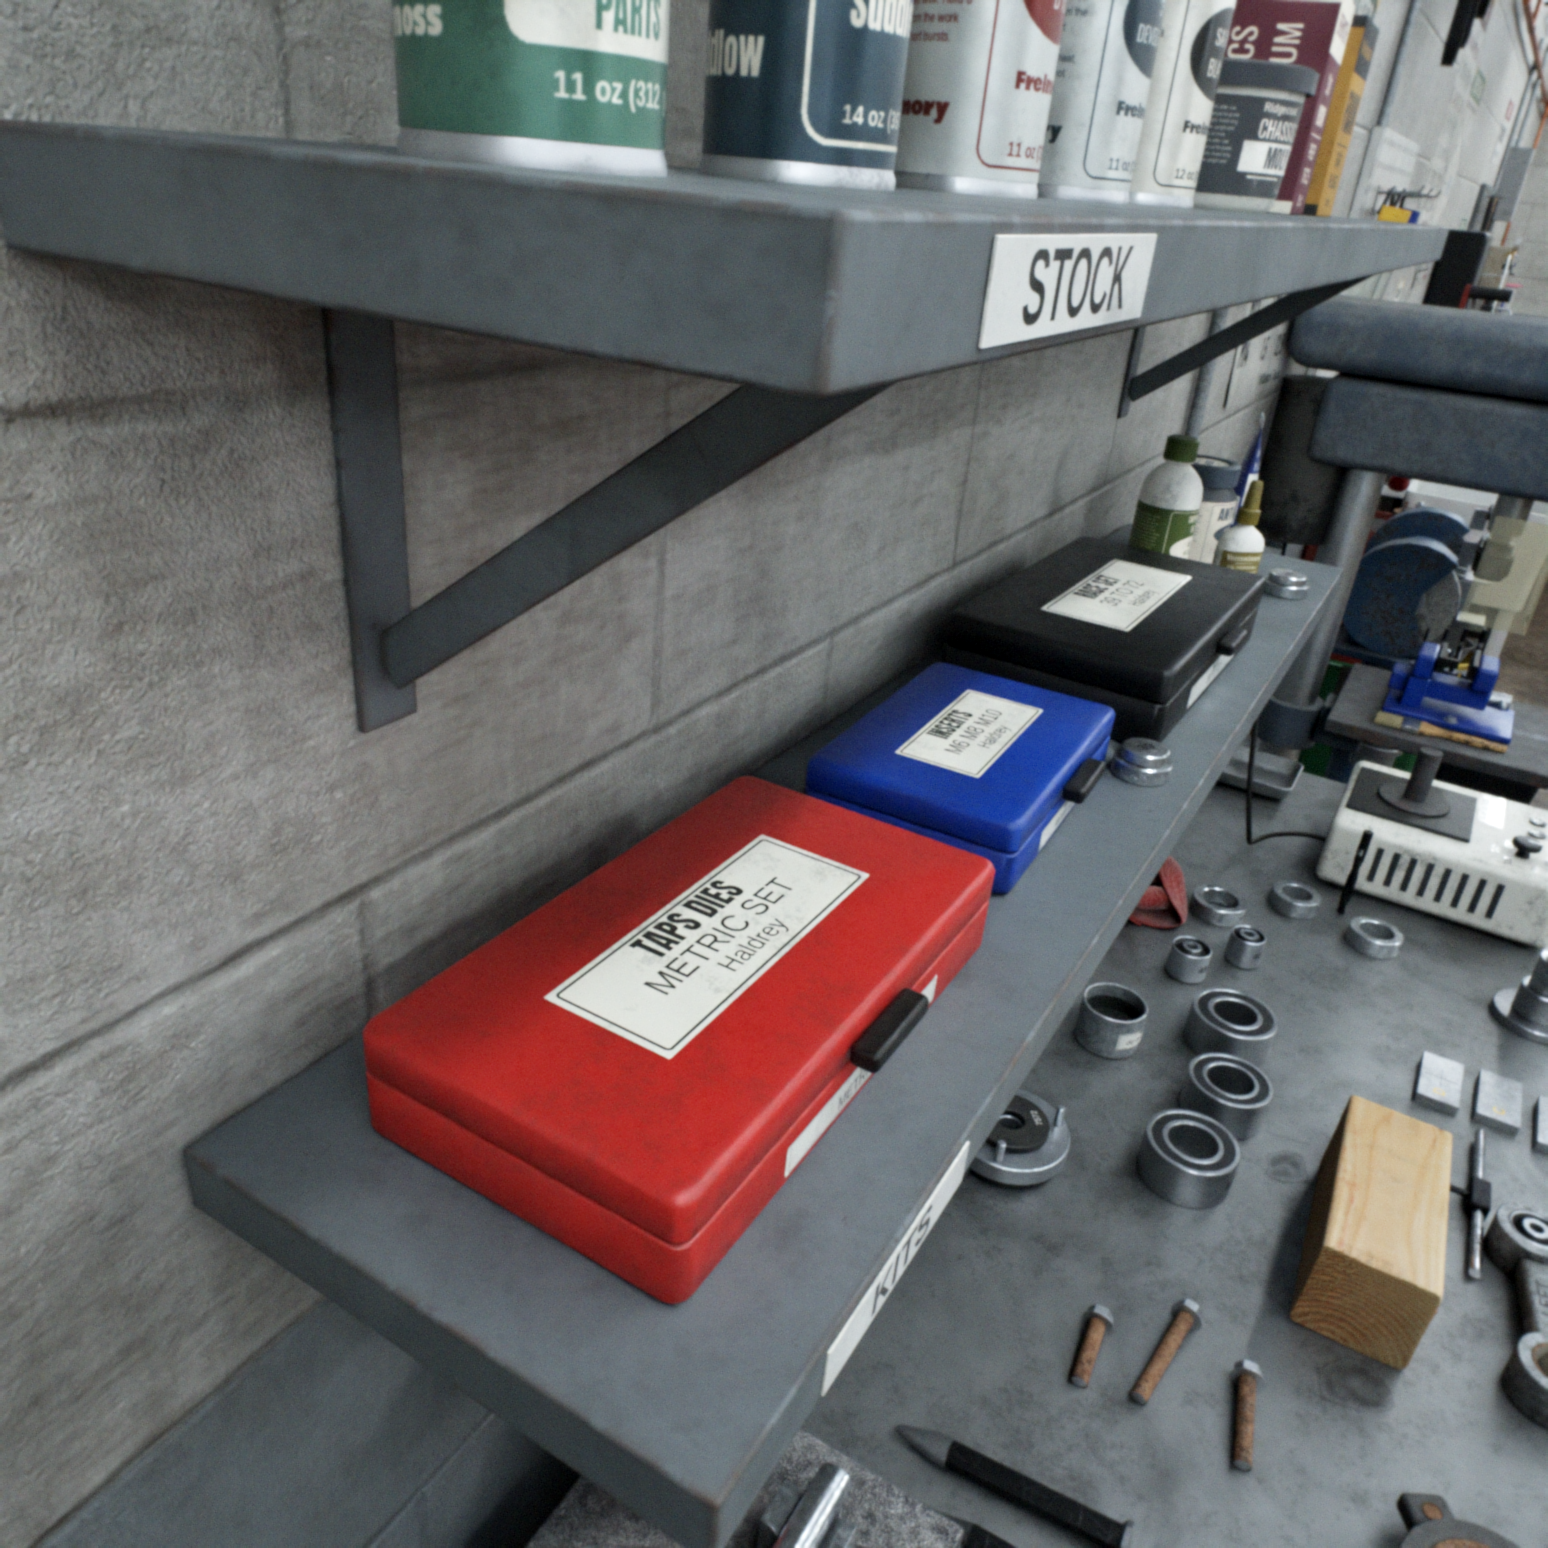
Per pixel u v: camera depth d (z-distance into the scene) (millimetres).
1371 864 1570
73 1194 421
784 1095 430
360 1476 630
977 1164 1079
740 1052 447
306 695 443
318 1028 501
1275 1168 1136
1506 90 4318
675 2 500
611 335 222
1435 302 3950
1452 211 3915
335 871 483
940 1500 826
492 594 422
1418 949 1495
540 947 496
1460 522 2620
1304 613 1156
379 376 423
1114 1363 933
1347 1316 952
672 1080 431
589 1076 429
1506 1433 906
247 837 439
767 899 541
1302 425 1995
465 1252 420
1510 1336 985
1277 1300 999
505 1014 456
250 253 263
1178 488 1101
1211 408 1644
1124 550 1077
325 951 491
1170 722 854
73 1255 428
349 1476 621
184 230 272
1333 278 639
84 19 313
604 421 542
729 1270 422
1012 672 874
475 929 574
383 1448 641
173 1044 439
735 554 676
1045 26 462
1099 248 299
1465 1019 1372
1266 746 2256
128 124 330
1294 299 1144
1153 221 336
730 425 348
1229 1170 1070
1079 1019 1275
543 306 228
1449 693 2064
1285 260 513
